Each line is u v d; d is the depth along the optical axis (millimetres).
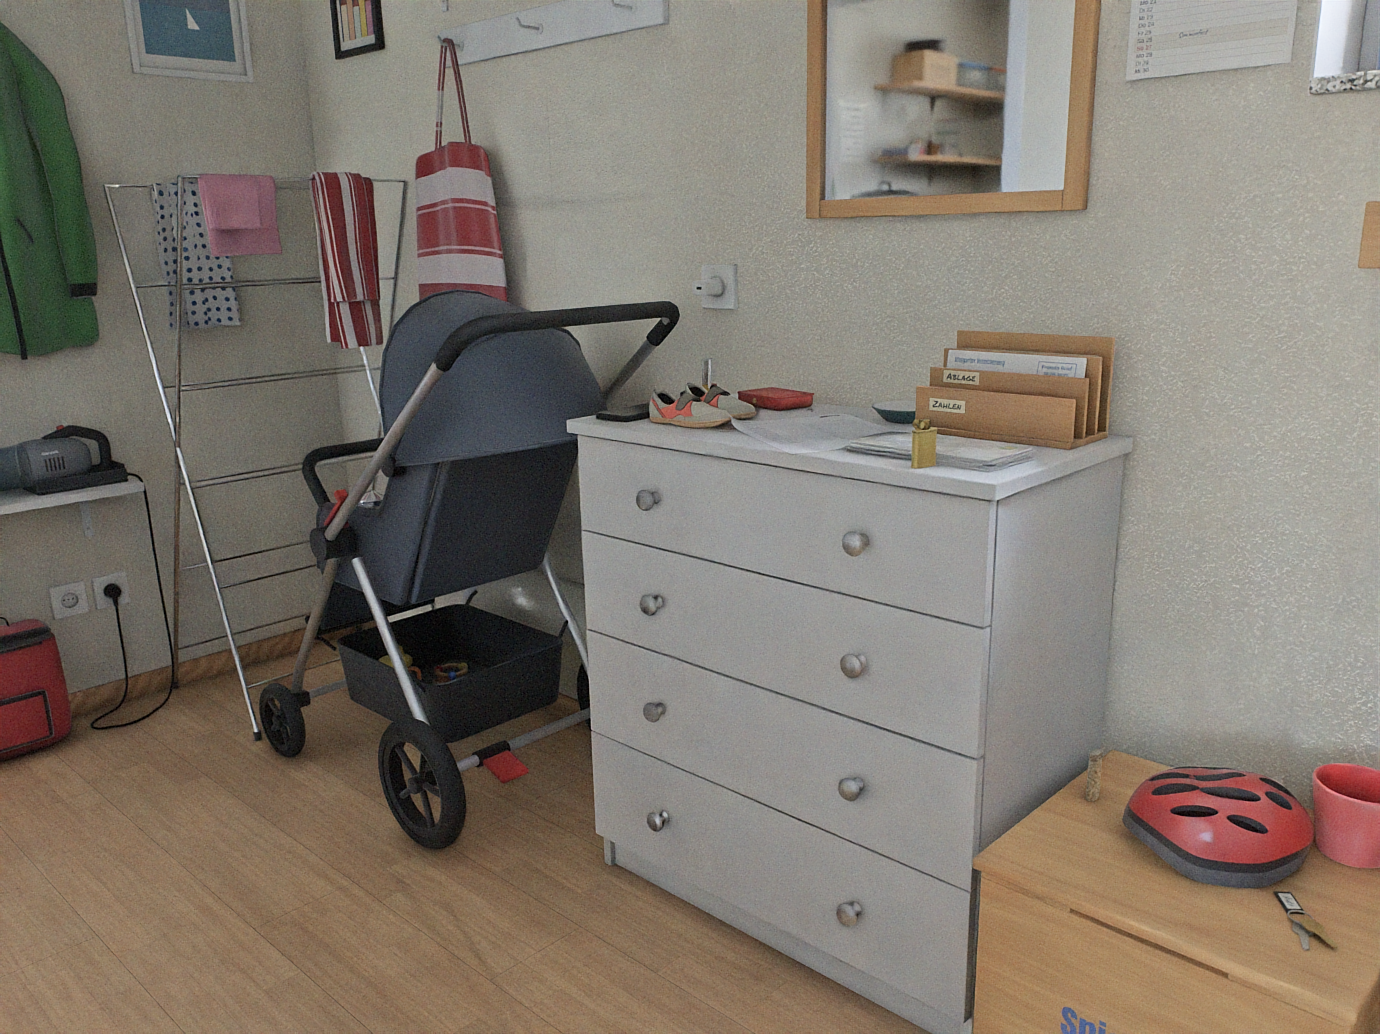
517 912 1967
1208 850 1336
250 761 2562
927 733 1505
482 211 2506
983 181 1710
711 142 2082
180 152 2807
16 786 2468
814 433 1704
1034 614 1508
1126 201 1579
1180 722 1676
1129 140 1560
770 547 1636
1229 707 1620
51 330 2586
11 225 2447
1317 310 1440
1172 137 1520
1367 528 1450
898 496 1462
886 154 1817
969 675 1440
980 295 1764
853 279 1924
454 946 1876
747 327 2110
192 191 2777
